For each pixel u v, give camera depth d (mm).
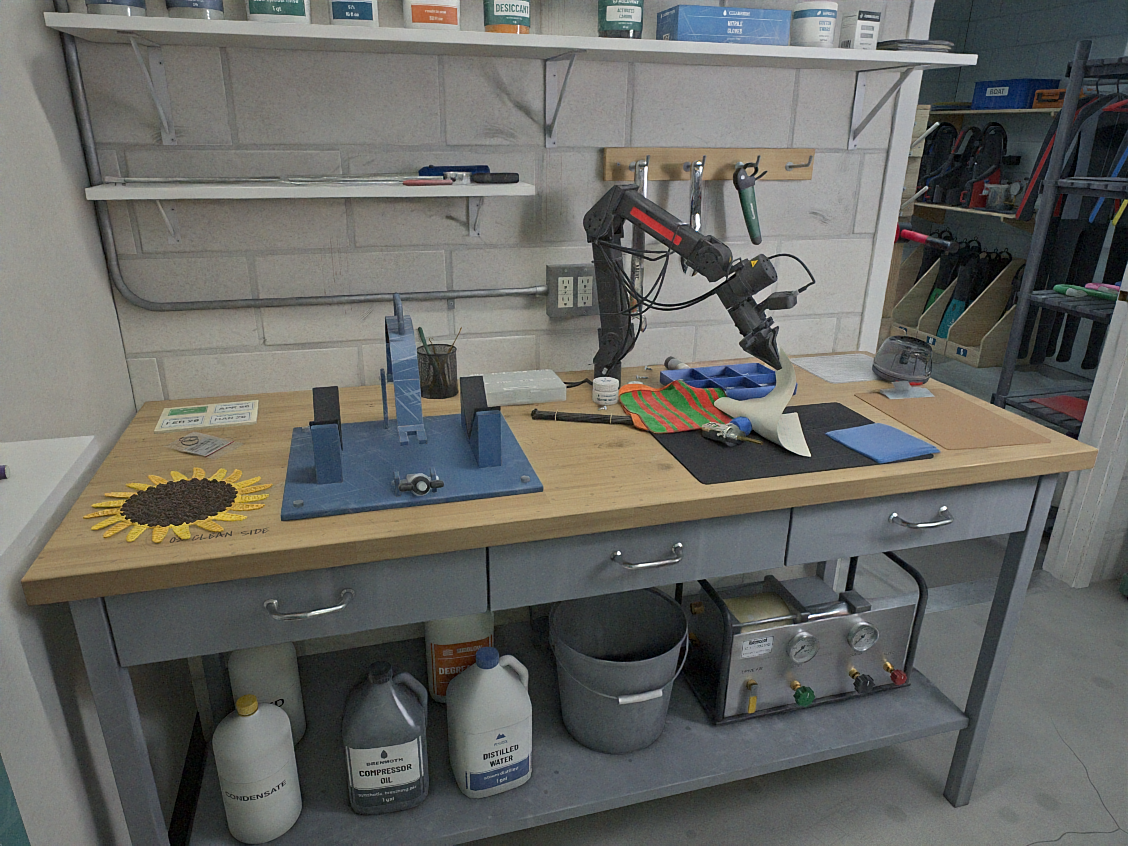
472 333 1732
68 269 1280
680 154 1693
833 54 1479
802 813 1740
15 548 671
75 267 1313
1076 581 2612
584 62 1591
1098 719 2032
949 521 1374
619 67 1614
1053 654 2284
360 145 1533
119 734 1119
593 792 1483
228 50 1414
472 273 1683
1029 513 1488
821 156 1809
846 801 1773
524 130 1606
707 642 1793
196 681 1851
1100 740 1961
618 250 1556
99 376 1386
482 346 1748
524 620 2050
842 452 1370
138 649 1085
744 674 1620
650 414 1525
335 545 1062
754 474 1278
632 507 1174
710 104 1693
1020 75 5171
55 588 978
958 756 1731
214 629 1106
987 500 1441
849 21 1533
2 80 1089
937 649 2299
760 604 1750
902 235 2971
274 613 1088
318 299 1594
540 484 1214
